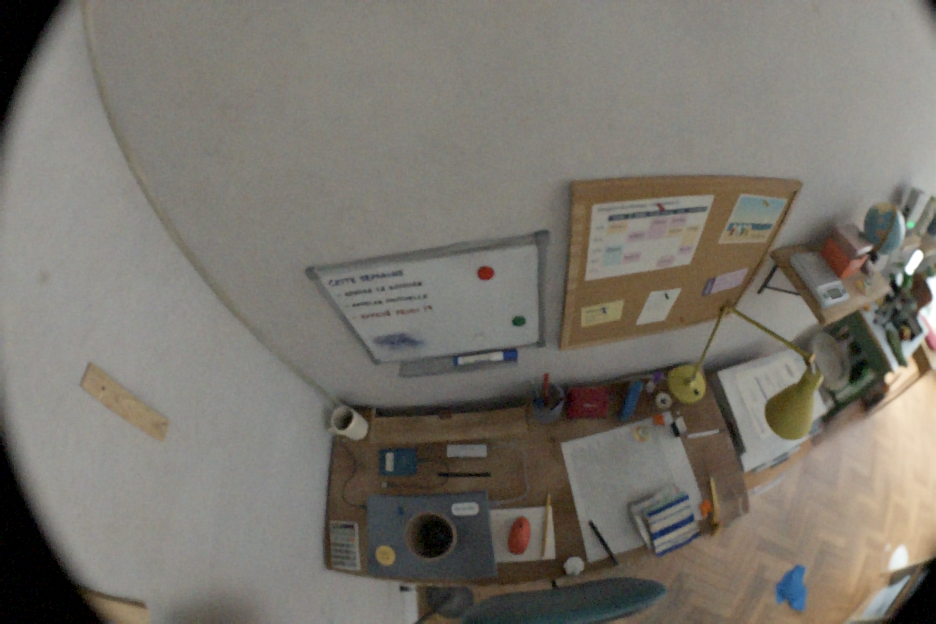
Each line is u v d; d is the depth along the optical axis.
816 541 0.572
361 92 0.266
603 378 0.825
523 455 0.696
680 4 0.201
